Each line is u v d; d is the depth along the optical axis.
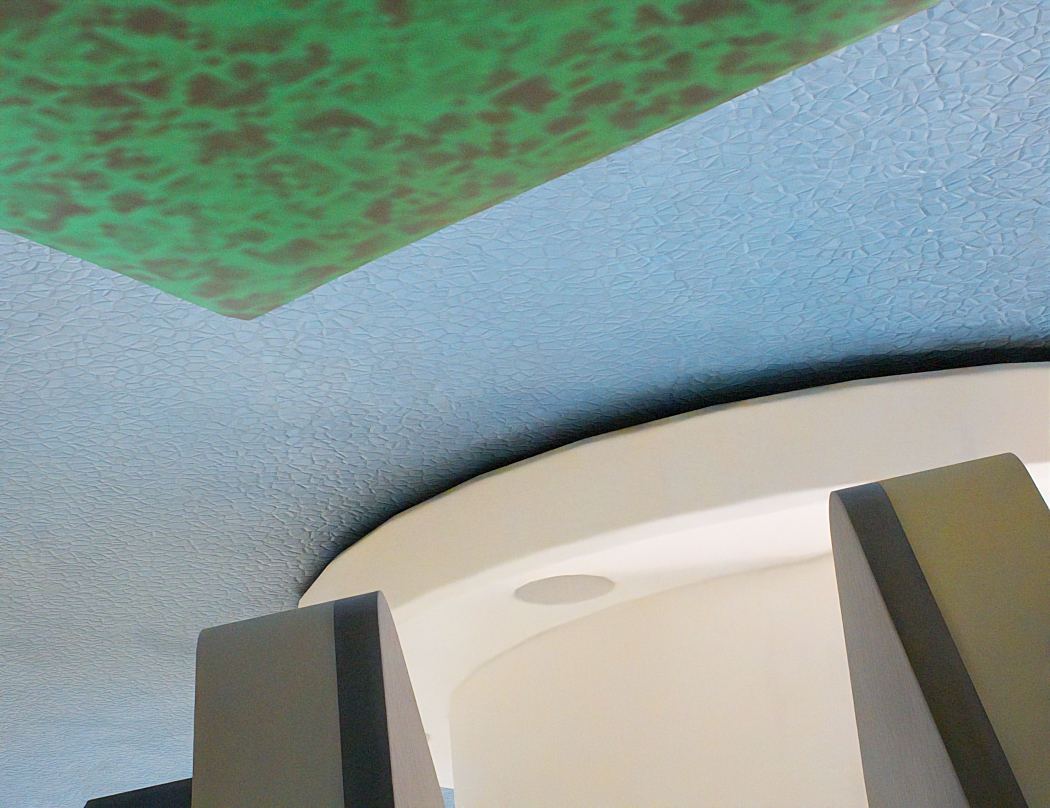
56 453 0.180
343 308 0.159
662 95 0.067
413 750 0.080
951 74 0.136
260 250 0.073
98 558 0.206
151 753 0.279
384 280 0.156
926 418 0.176
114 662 0.238
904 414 0.176
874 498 0.078
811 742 0.185
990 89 0.138
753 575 0.191
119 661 0.238
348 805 0.070
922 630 0.072
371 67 0.063
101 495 0.190
